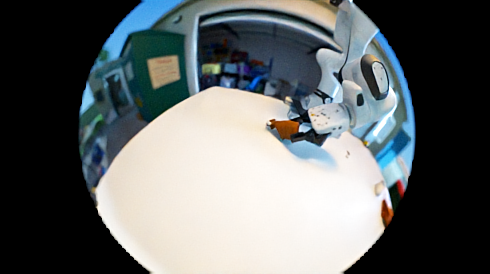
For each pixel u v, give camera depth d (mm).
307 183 169
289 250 57
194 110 335
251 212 121
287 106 516
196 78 1480
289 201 139
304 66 2716
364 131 995
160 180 121
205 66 1490
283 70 3178
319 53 227
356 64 59
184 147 199
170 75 1017
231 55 3001
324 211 108
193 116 303
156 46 456
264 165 201
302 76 3061
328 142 309
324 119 157
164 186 116
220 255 50
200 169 168
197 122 280
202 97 446
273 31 1331
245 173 180
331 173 190
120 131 855
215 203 124
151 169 128
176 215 85
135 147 145
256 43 2598
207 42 2753
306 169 200
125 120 1172
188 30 705
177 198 110
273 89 3188
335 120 134
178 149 190
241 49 2917
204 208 112
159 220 61
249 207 128
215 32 2042
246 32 1731
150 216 56
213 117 313
